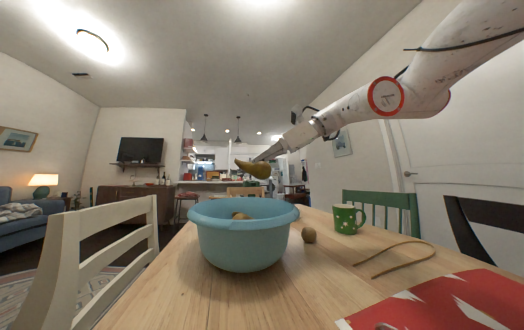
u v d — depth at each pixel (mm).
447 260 209
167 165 2604
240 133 4634
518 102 628
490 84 676
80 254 1126
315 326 130
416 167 1014
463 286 165
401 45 1021
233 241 224
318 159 2438
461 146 743
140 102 2574
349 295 168
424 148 951
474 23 126
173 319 141
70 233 202
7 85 1285
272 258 238
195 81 2085
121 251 347
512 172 625
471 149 710
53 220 191
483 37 126
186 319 143
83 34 1082
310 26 1219
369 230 400
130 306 150
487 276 186
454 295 153
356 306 147
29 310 164
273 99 2622
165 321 137
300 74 1935
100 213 296
